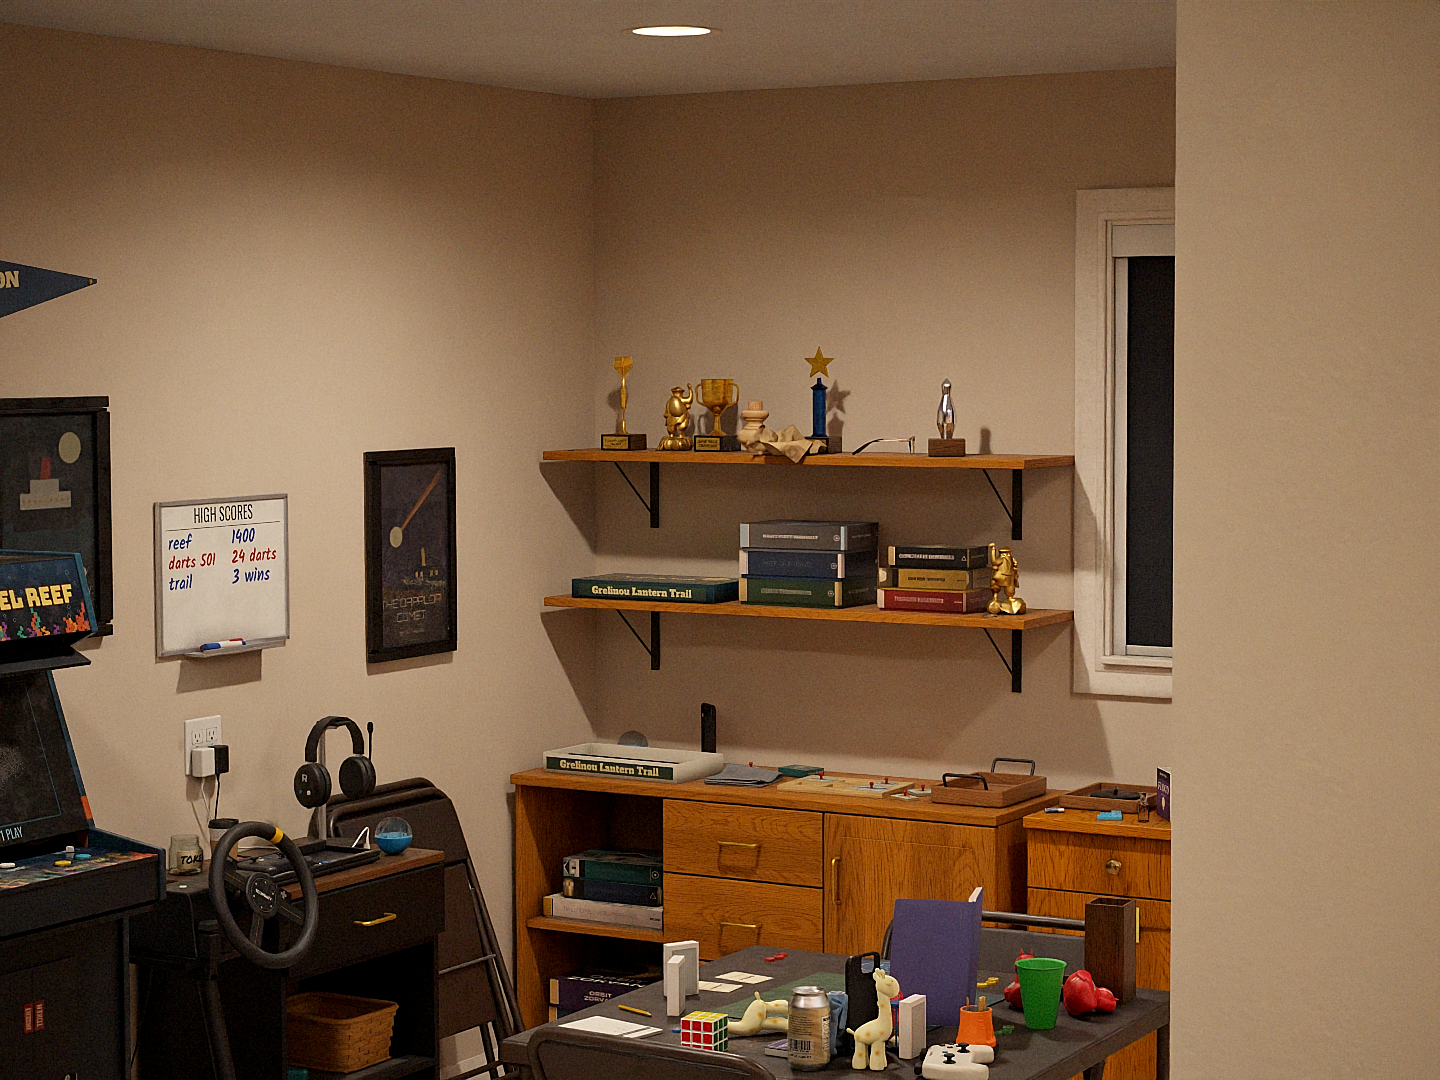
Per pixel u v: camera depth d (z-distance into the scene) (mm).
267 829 5532
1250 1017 1350
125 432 5931
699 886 6842
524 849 7129
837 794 6743
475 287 6966
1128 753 6742
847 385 7058
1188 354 1346
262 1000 5831
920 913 4797
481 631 7031
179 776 6105
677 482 7318
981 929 5383
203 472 6141
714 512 7269
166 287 6024
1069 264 6745
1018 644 6861
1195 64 1336
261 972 5828
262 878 5502
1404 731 1305
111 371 5890
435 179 6815
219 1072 5547
